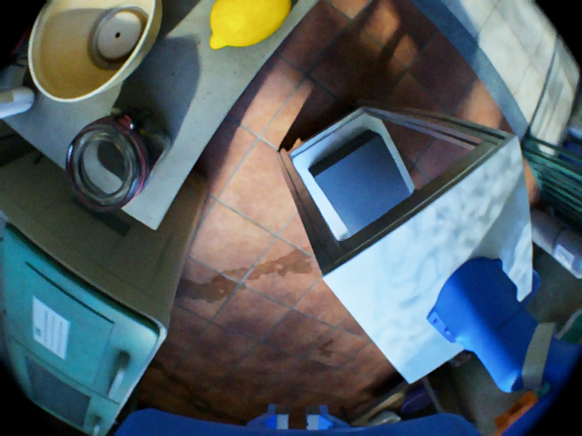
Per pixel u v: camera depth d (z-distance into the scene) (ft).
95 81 0.849
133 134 0.829
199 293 4.419
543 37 3.200
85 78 0.832
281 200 3.974
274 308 4.717
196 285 4.351
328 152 3.284
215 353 5.035
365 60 3.336
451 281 1.433
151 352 1.401
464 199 1.264
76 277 1.153
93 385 1.425
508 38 3.248
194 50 0.980
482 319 1.170
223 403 5.850
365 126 3.210
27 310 1.112
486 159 1.210
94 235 1.450
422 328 1.606
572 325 3.333
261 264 4.337
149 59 0.961
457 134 1.605
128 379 1.417
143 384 5.338
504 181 1.261
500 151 1.186
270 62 3.227
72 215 1.416
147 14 0.861
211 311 4.595
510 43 3.289
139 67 0.966
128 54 0.900
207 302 4.509
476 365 5.372
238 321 4.746
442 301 1.461
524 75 3.553
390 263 1.346
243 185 3.822
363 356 5.629
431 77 3.498
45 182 1.399
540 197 4.710
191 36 0.952
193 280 4.308
